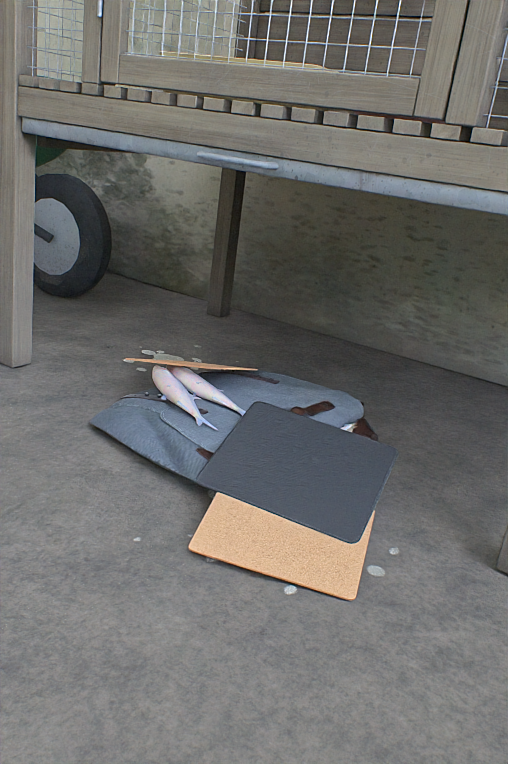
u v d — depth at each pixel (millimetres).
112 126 1197
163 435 1165
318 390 1415
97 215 1912
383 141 948
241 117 1058
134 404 1263
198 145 1116
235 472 1046
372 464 1079
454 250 1779
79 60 2313
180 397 1220
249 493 1015
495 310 1756
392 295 1895
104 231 1925
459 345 1824
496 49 863
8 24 1270
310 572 906
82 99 1220
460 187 911
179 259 2263
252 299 2142
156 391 1335
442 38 880
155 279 2336
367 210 1882
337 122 977
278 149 1036
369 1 1656
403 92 920
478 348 1799
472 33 859
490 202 895
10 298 1430
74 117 1239
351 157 977
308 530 971
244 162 1033
